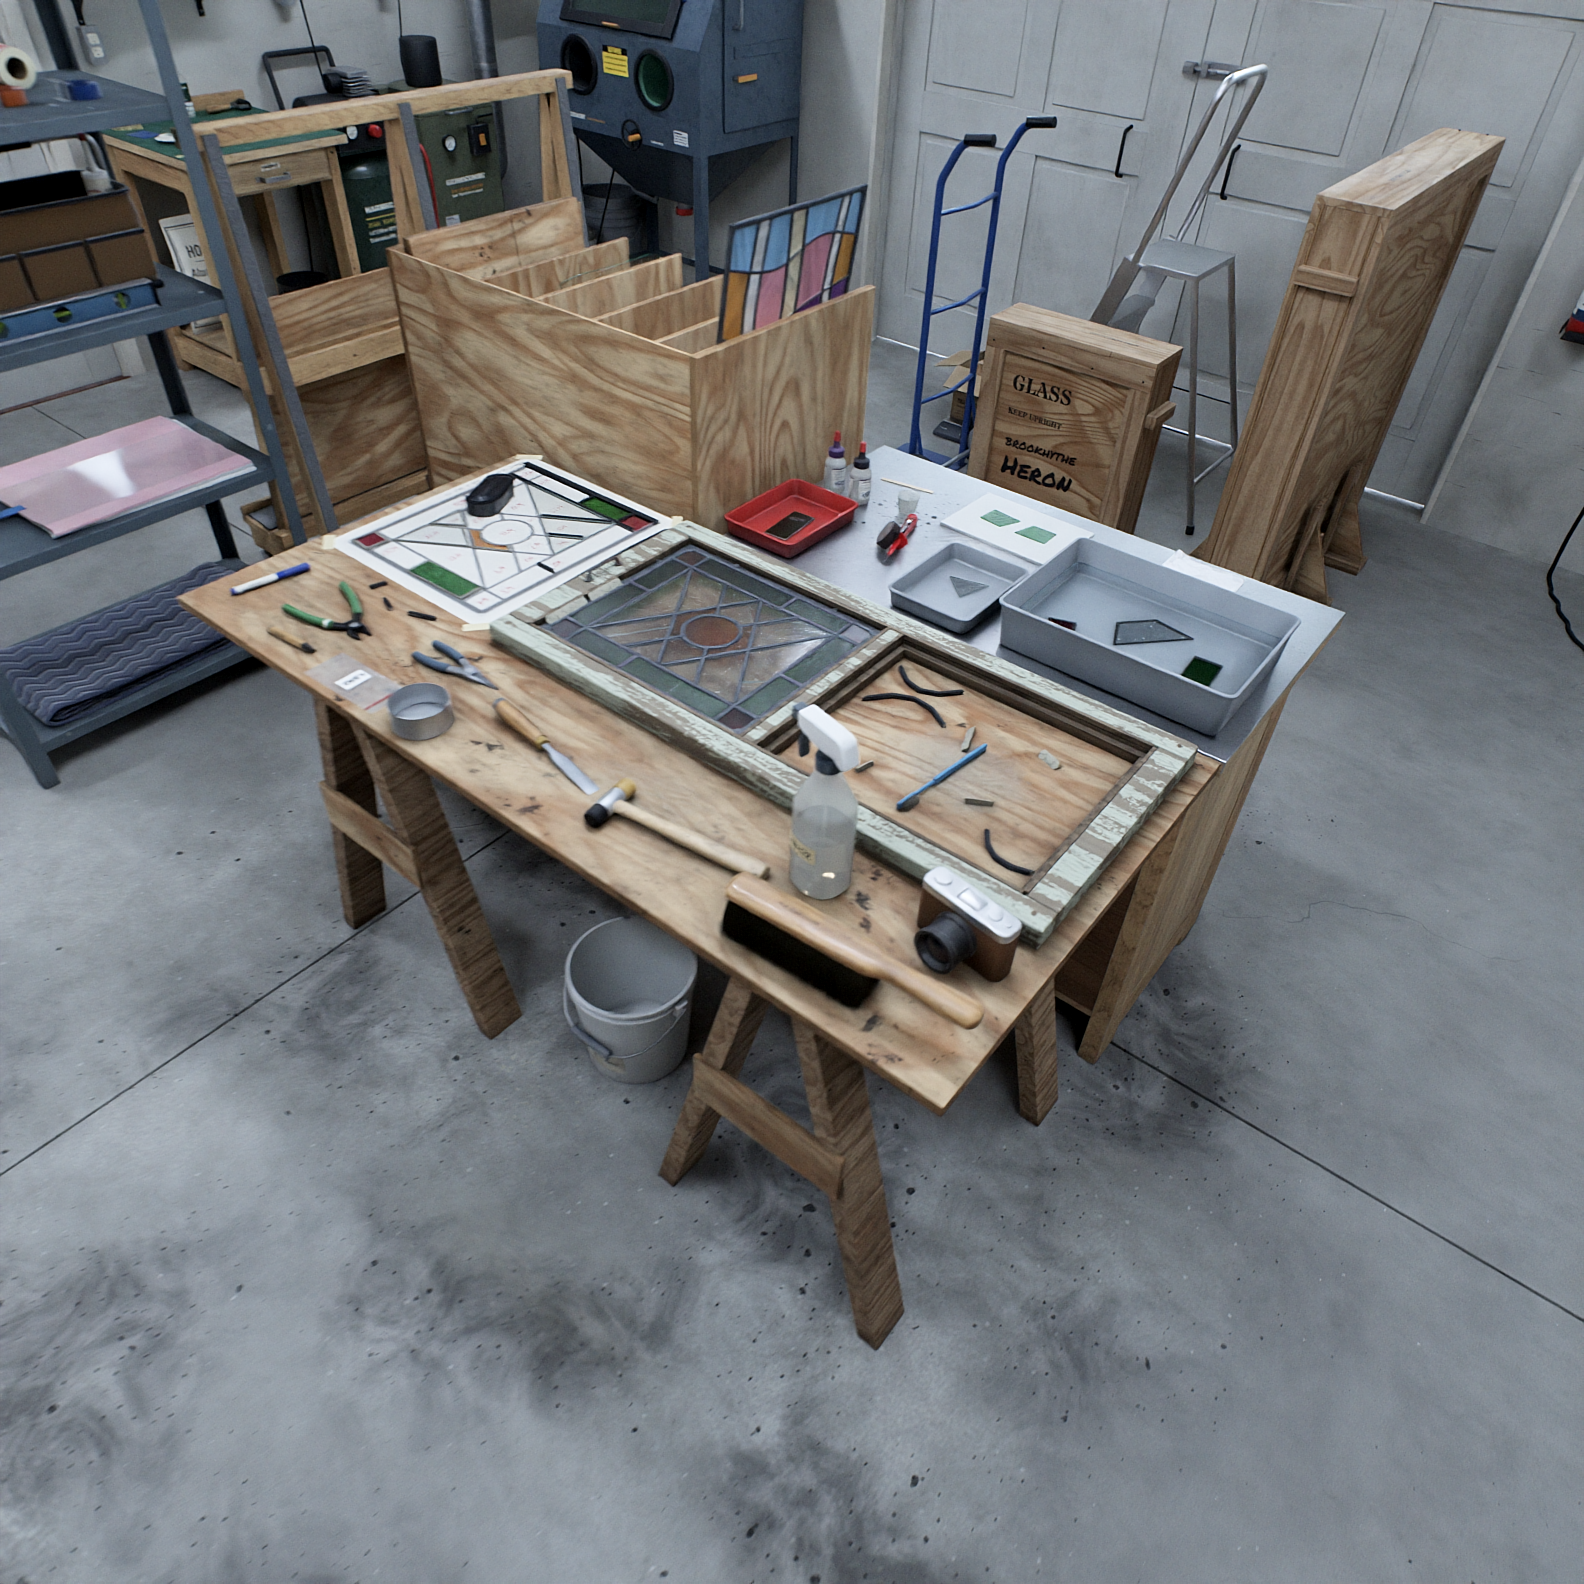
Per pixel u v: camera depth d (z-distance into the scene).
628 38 4.173
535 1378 1.727
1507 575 3.702
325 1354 1.742
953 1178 2.005
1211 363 4.246
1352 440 3.445
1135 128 4.008
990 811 1.518
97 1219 1.890
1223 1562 1.579
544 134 3.162
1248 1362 1.785
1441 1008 2.334
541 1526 1.581
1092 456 3.393
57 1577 1.516
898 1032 1.240
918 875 1.401
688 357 1.907
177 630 2.938
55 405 4.266
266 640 1.753
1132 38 3.864
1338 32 3.501
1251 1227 1.956
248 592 1.854
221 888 2.459
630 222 5.286
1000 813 1.515
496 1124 2.052
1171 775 1.534
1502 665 3.302
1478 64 3.331
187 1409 1.677
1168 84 3.863
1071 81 4.055
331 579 1.893
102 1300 1.791
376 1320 1.784
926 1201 1.970
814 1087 1.466
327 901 2.442
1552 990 2.382
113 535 2.539
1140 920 1.925
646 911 1.362
